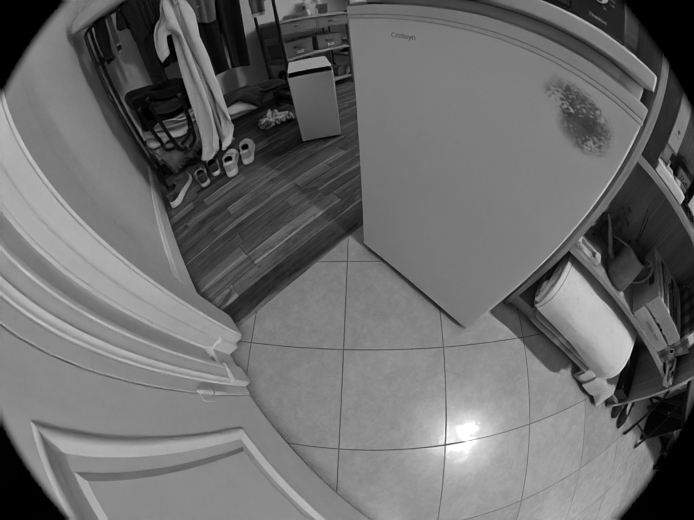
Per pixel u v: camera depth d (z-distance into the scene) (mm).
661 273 195
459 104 283
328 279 878
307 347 753
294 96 1117
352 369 702
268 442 497
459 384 631
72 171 307
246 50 1058
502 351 660
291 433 601
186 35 682
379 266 886
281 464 441
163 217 1086
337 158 1264
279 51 1477
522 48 145
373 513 427
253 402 643
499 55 177
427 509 410
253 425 516
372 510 435
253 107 1350
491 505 358
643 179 231
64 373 116
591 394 441
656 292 187
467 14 158
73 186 208
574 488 240
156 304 431
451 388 629
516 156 265
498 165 302
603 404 409
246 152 1278
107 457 99
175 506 121
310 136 1367
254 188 1205
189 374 436
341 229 994
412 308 788
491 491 395
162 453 195
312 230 1006
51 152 138
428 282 715
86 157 408
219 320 673
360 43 314
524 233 334
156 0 384
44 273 147
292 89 1078
